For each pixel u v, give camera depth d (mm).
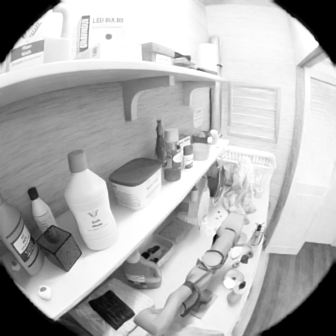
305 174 1228
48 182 469
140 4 584
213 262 486
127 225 491
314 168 1155
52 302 219
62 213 528
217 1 1063
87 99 545
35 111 385
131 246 417
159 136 801
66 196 329
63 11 214
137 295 623
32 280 254
